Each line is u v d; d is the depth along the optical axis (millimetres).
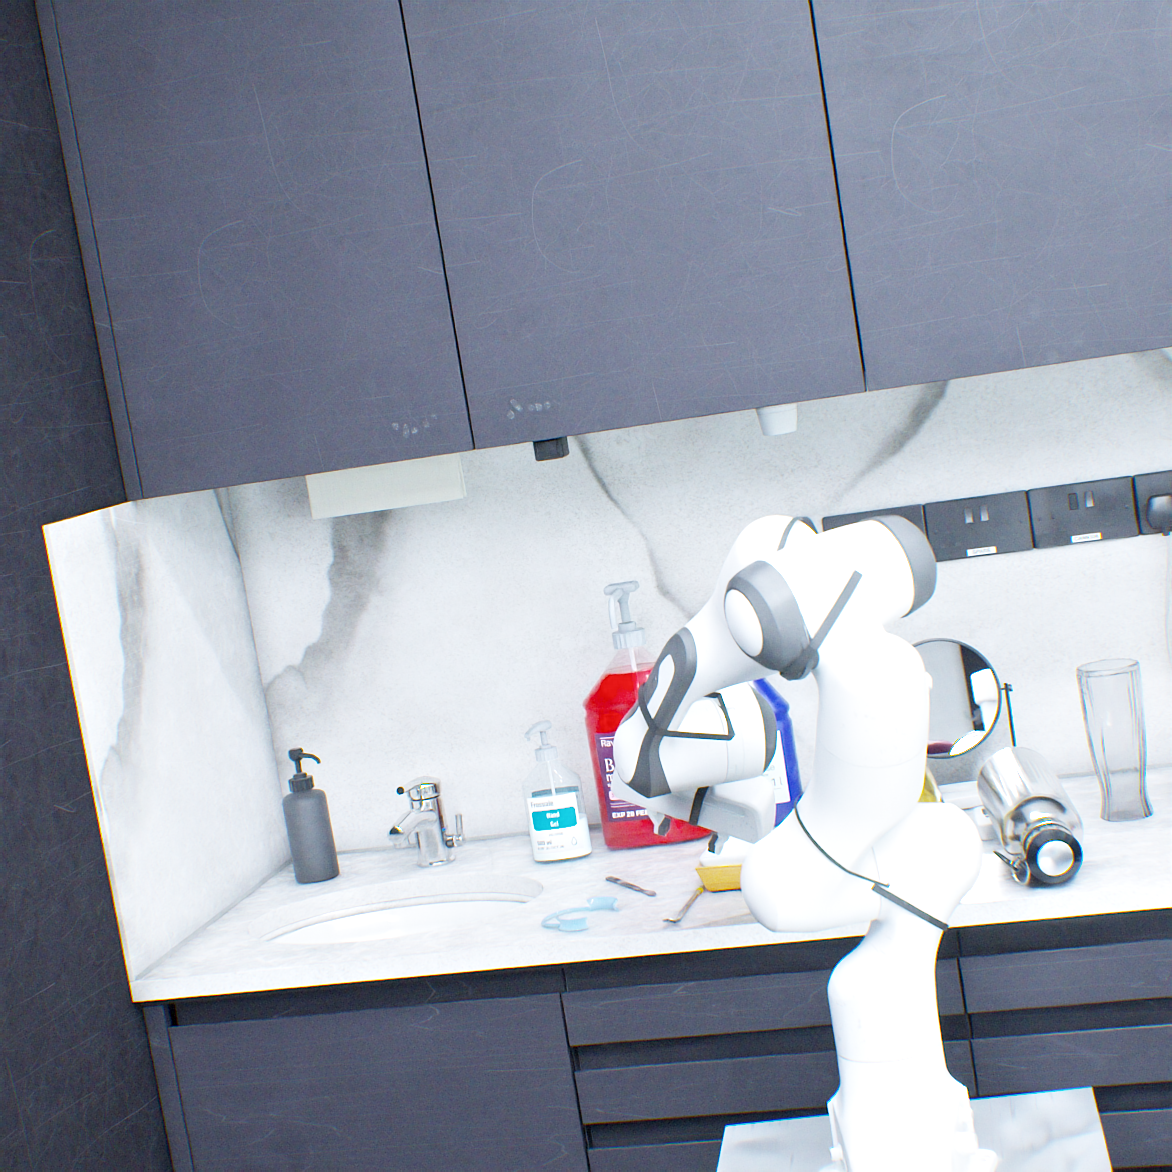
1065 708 3358
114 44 3153
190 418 3213
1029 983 2830
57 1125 2846
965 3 2899
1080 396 3285
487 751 3564
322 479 3450
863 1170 2383
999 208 2929
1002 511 3325
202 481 3224
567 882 3231
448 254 3096
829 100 2955
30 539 2969
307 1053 3059
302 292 3149
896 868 2410
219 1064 3090
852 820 2344
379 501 3435
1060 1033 2831
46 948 2875
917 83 2927
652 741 2566
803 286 2998
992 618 3361
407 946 3030
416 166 3087
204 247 3170
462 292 3100
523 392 3103
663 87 2999
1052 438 3302
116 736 3115
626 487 3451
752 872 2418
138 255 3193
